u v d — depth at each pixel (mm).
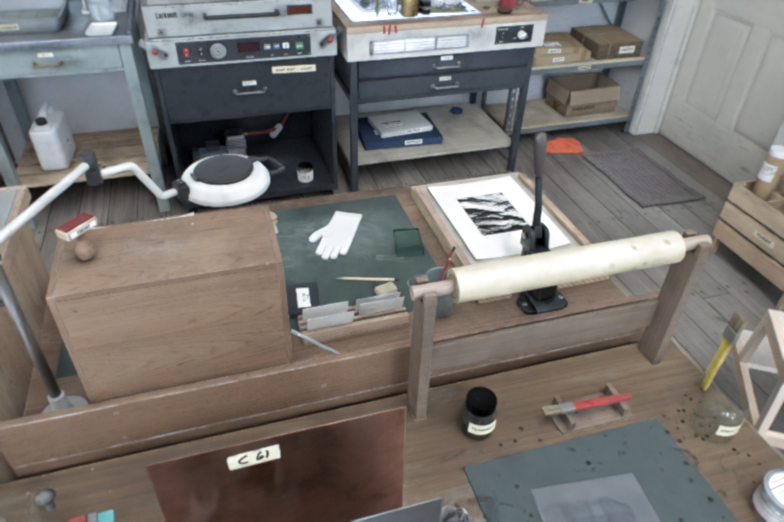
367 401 1318
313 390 1228
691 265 1174
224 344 1112
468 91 3134
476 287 1028
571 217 3187
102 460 1190
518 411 1231
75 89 3251
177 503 713
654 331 1311
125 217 3096
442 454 1147
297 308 1450
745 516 1063
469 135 3523
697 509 1067
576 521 1041
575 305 1505
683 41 3630
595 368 1328
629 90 3966
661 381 1303
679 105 3781
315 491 777
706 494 1090
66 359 1328
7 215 1496
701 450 1168
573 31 3810
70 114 3319
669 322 1260
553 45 3562
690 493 1091
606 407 1236
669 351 1374
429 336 1069
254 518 772
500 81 3140
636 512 1058
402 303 1418
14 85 3061
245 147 3212
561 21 3828
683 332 2520
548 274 1060
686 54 3662
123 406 1105
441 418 1213
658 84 3778
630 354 1364
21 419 1070
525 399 1255
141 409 1122
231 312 1072
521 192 1858
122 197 3244
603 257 1086
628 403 1254
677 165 3657
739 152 3406
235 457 697
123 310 1004
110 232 1090
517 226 1720
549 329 1229
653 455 1152
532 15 2949
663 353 1321
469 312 1476
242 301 1064
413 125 3439
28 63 2556
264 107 2879
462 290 1022
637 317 1291
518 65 3128
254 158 1421
